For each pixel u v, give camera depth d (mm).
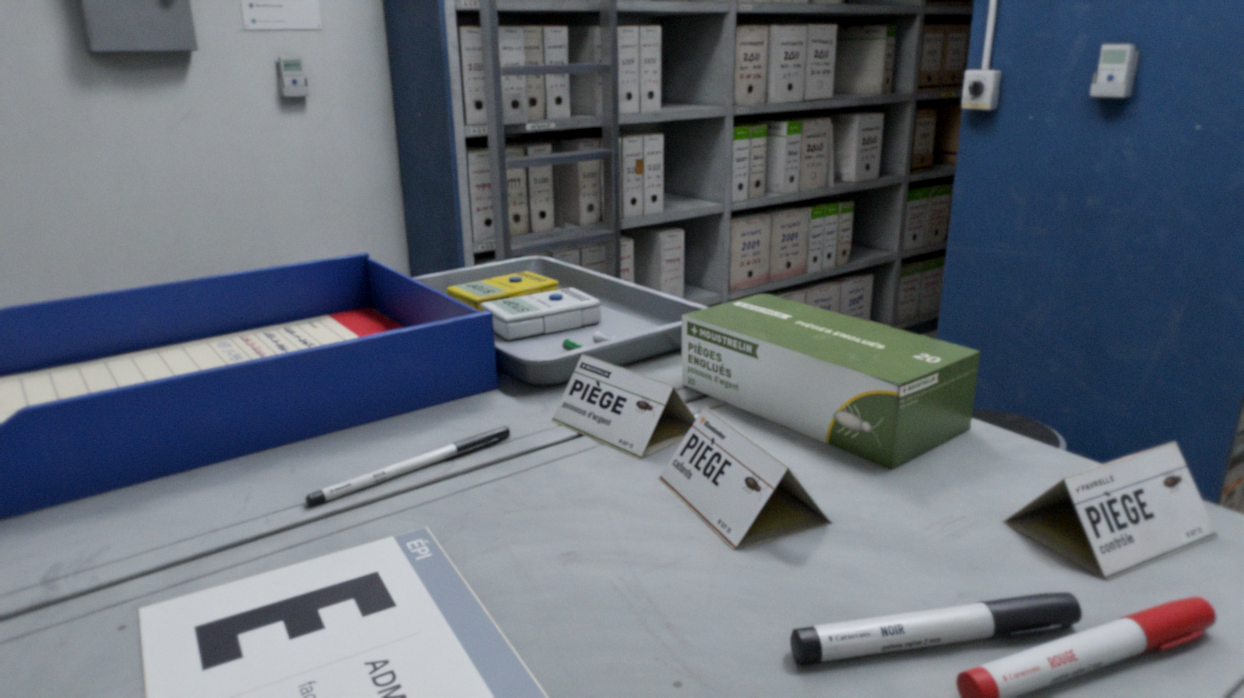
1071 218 2026
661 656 392
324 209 2563
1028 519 496
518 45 2344
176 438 561
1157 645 383
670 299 833
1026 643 396
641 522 501
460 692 370
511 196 2510
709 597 433
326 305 865
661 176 2815
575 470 564
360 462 579
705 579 447
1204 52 1742
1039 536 479
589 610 424
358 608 426
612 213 2579
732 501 490
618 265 2634
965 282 2286
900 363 572
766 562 461
